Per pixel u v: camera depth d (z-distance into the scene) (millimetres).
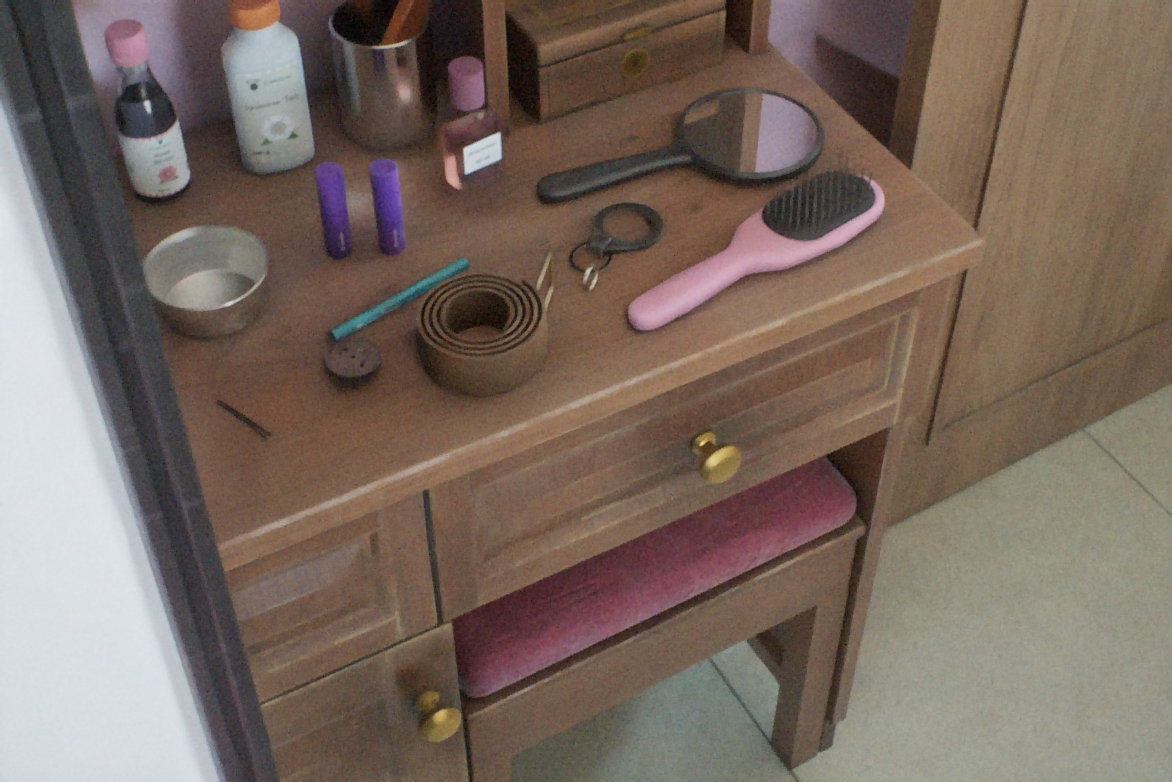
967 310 1717
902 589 1897
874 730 1766
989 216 1624
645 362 1103
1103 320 1903
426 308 1090
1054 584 1901
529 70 1266
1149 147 1710
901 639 1848
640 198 1223
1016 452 2003
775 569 1419
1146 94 1642
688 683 1808
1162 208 1808
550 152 1262
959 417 1868
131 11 1204
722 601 1405
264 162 1232
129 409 455
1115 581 1904
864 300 1163
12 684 535
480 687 1305
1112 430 2068
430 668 1216
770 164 1234
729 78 1328
